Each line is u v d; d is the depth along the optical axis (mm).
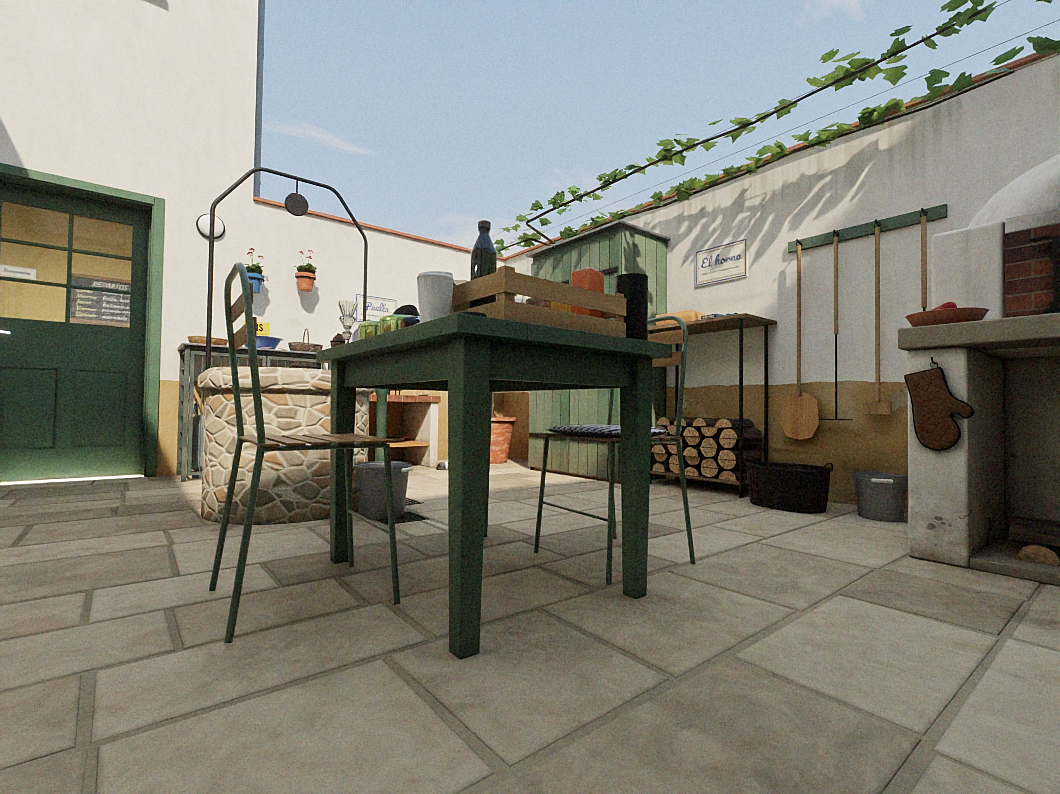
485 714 912
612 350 1355
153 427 3860
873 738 858
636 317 1471
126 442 3892
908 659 1136
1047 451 2132
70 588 1506
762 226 3552
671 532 2298
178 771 761
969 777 768
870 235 3033
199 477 3786
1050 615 1402
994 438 2103
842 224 3154
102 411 3809
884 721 913
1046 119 2459
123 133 3779
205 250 4096
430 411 4683
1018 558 1798
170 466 3935
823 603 1474
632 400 1492
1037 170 1995
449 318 1083
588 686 1009
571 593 1520
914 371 1939
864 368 3039
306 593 1489
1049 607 1460
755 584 1617
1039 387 2156
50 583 1545
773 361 3469
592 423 3985
